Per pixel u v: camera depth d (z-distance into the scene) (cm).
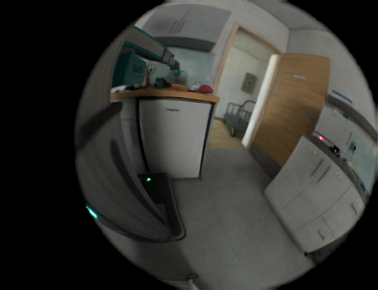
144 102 45.6
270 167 145.0
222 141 204.2
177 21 25.6
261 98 165.3
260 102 168.4
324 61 42.0
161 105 52.7
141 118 46.8
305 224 44.4
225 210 81.8
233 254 41.2
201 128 74.6
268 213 85.0
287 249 39.5
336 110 45.7
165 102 52.9
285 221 70.1
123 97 33.1
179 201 75.6
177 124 65.0
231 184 114.3
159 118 56.7
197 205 78.7
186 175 96.2
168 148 71.9
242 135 264.9
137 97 42.6
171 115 59.6
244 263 32.2
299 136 102.6
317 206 41.8
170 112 58.2
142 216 13.1
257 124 178.4
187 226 56.9
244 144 212.9
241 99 318.5
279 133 132.4
